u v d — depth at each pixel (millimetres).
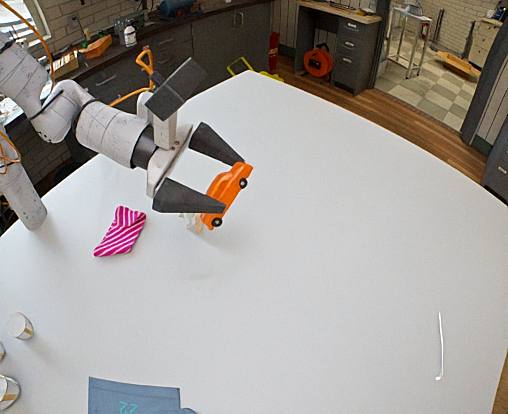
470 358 491
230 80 1146
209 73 2146
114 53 1322
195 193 405
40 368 455
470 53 3647
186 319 569
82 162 1824
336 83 2753
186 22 1674
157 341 537
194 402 465
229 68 2115
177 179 803
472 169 2123
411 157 883
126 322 556
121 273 625
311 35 2738
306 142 906
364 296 604
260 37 2303
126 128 391
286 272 640
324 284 623
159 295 599
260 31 2258
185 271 636
